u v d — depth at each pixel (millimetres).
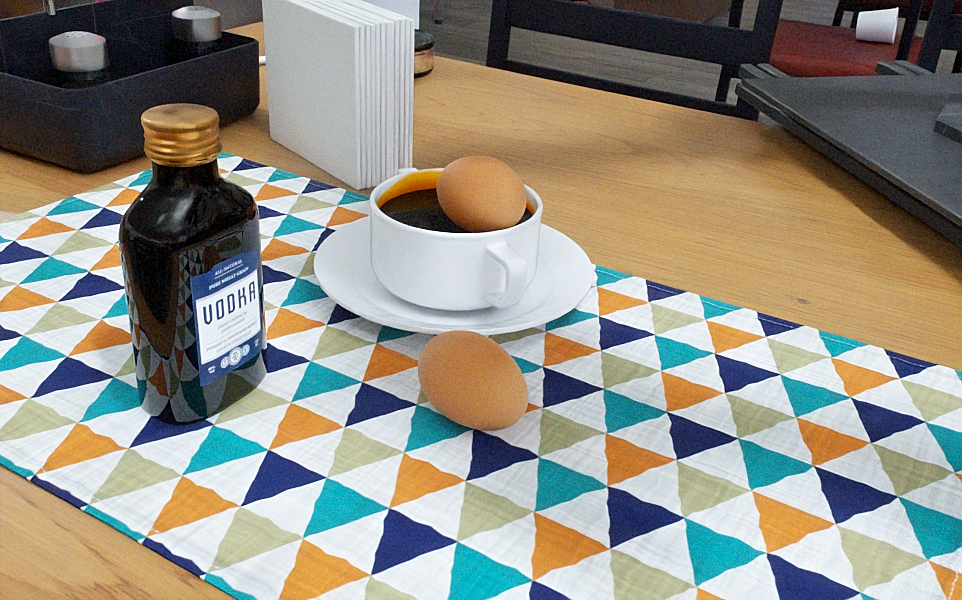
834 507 427
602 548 396
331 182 735
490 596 371
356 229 614
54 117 702
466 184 520
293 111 769
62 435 448
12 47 713
